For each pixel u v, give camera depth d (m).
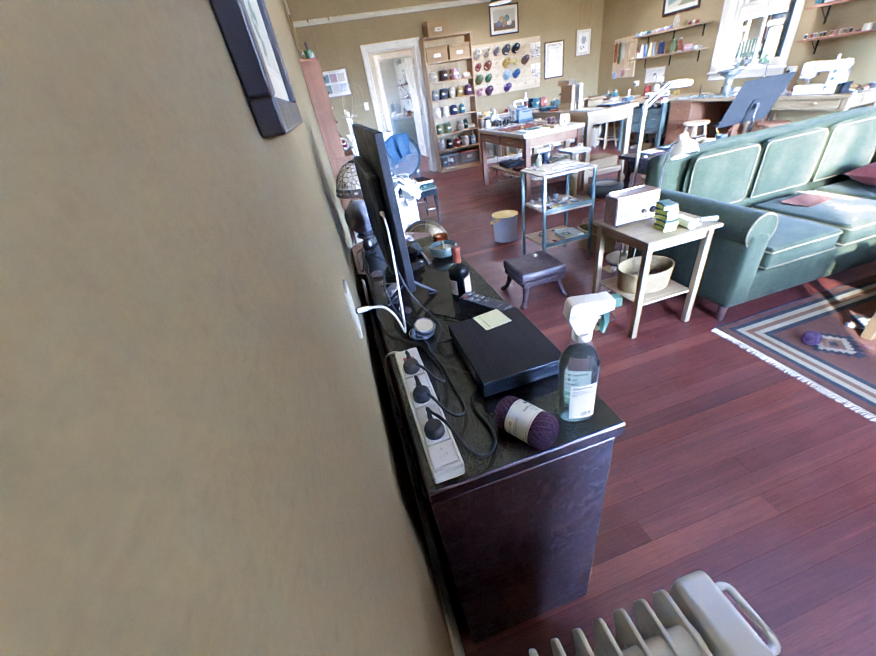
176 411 0.093
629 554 1.205
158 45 0.151
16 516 0.051
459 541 0.740
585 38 6.991
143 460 0.077
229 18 0.277
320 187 0.984
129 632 0.063
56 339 0.065
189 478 0.090
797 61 4.355
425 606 0.548
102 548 0.062
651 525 1.270
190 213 0.135
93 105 0.096
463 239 3.904
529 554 0.866
